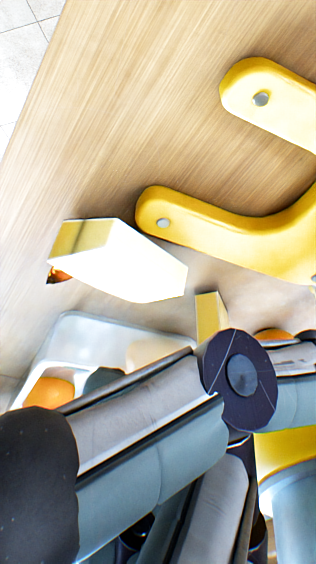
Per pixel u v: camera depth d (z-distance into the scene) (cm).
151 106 28.0
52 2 113.8
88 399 6.5
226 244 33.4
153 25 24.6
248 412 6.7
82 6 23.8
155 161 30.9
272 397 7.0
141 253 31.3
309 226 32.3
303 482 14.3
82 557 5.1
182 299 41.8
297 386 7.5
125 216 34.3
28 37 119.7
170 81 26.9
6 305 41.6
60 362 49.0
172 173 31.6
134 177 31.8
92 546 5.1
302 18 24.6
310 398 7.5
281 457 14.7
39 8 114.7
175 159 30.8
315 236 33.1
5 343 46.1
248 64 24.7
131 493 5.4
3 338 45.4
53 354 47.8
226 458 7.8
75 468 5.3
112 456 5.5
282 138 29.9
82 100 27.5
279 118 26.1
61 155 30.3
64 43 25.1
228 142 30.0
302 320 44.8
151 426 6.1
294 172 31.9
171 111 28.2
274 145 30.2
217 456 6.4
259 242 33.3
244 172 31.7
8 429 5.4
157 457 5.8
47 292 40.5
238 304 42.6
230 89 24.9
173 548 5.8
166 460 5.8
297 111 25.8
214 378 6.9
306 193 32.5
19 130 28.9
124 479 5.4
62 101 27.5
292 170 31.8
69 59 25.7
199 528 6.3
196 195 33.1
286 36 25.2
